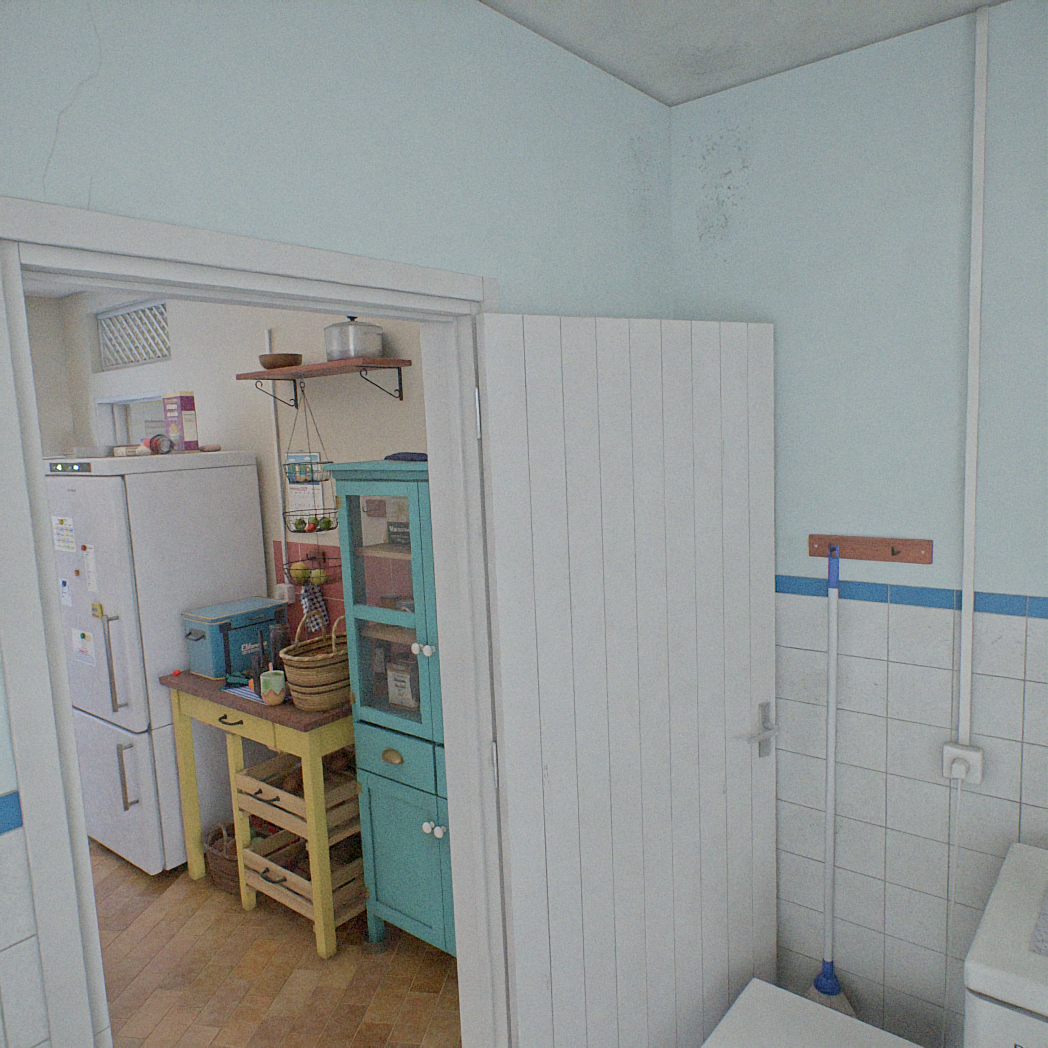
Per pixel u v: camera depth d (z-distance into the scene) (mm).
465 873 1904
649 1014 2046
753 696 2143
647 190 2195
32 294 4636
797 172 2073
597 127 2001
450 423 1739
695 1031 2137
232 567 3604
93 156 1093
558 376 1745
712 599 2036
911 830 2092
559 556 1786
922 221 1909
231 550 3596
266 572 3808
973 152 1811
